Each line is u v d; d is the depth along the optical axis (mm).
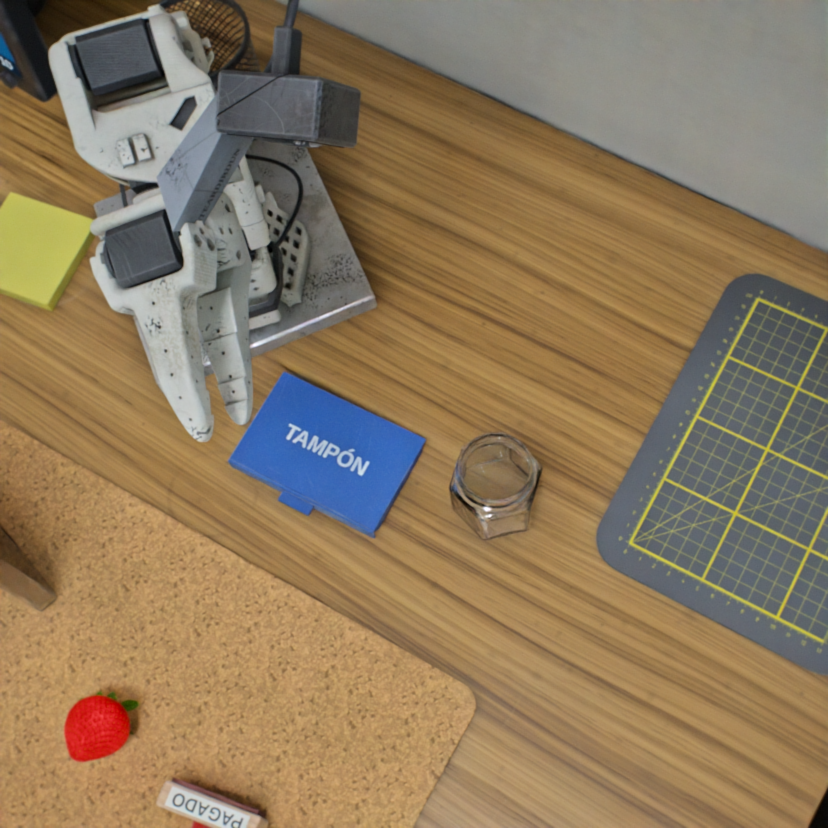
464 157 874
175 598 755
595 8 750
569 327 812
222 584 756
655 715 706
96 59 483
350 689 723
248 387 511
